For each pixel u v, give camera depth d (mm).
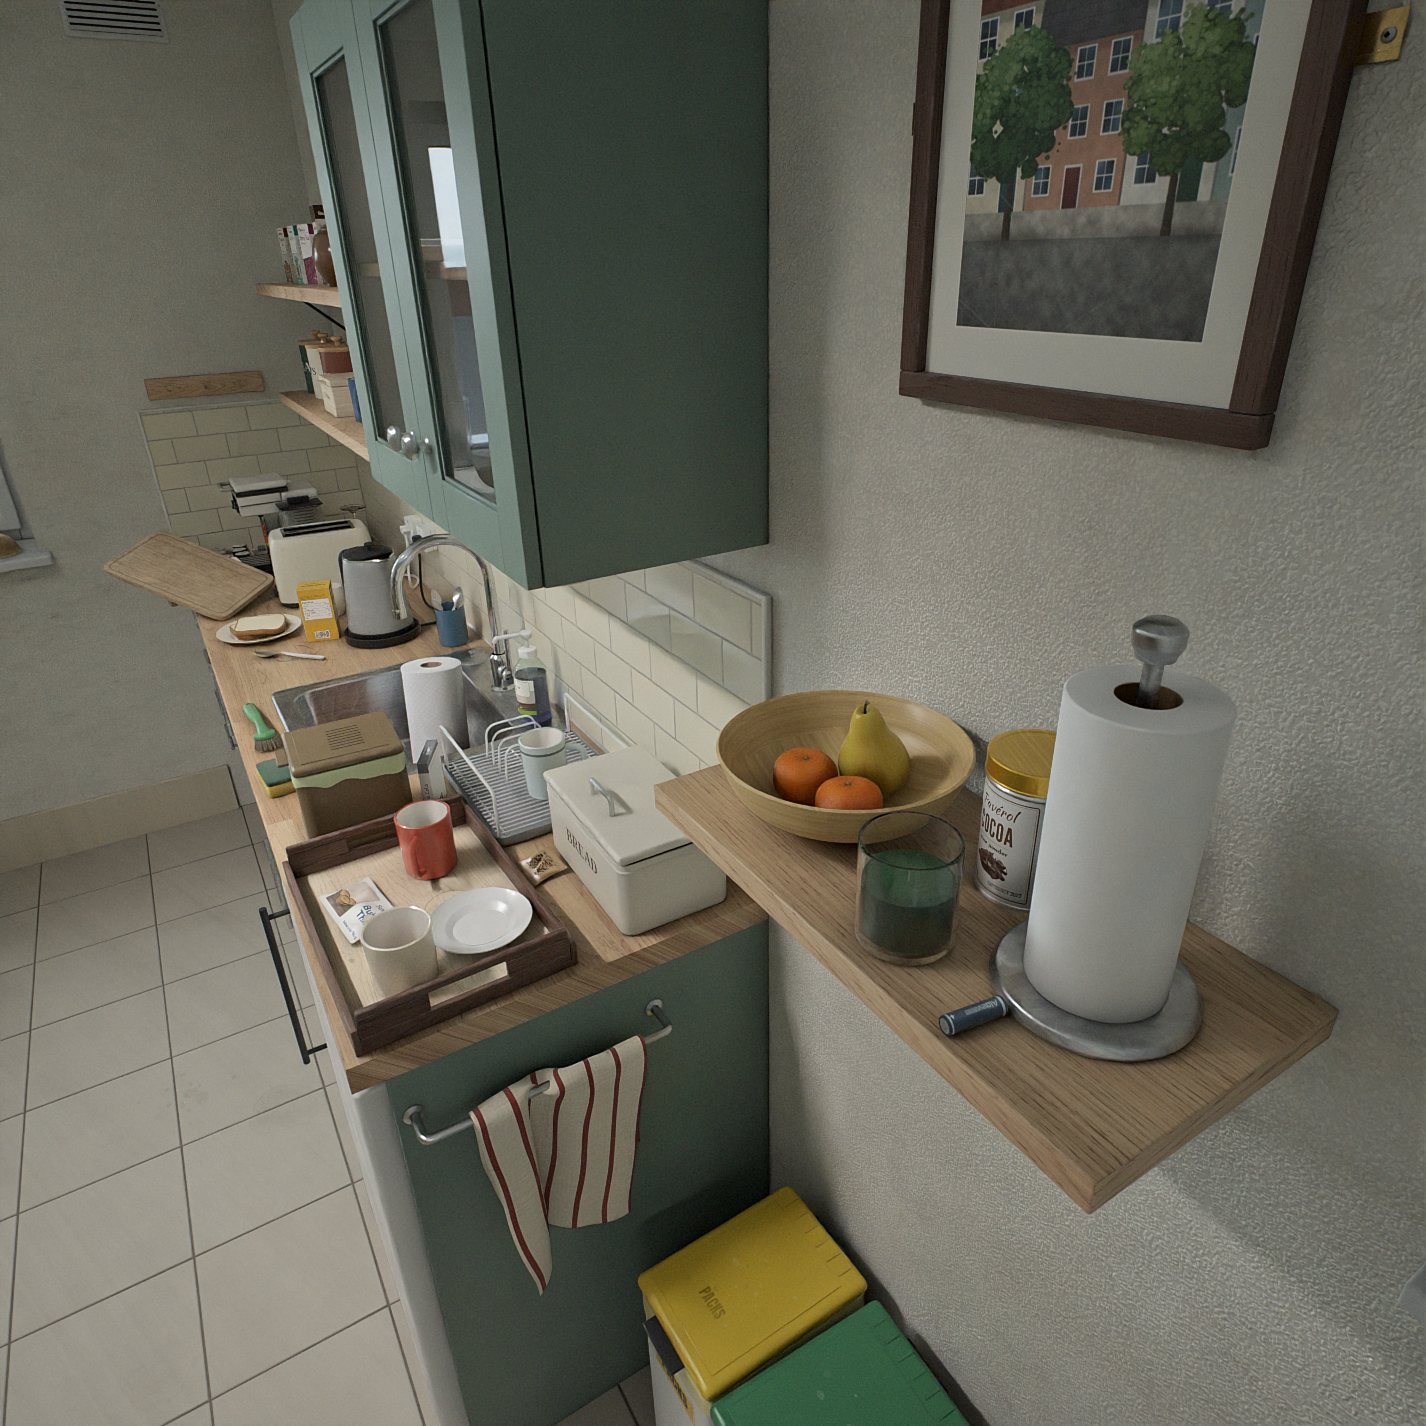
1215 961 715
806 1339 1281
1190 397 643
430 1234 1270
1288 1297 770
